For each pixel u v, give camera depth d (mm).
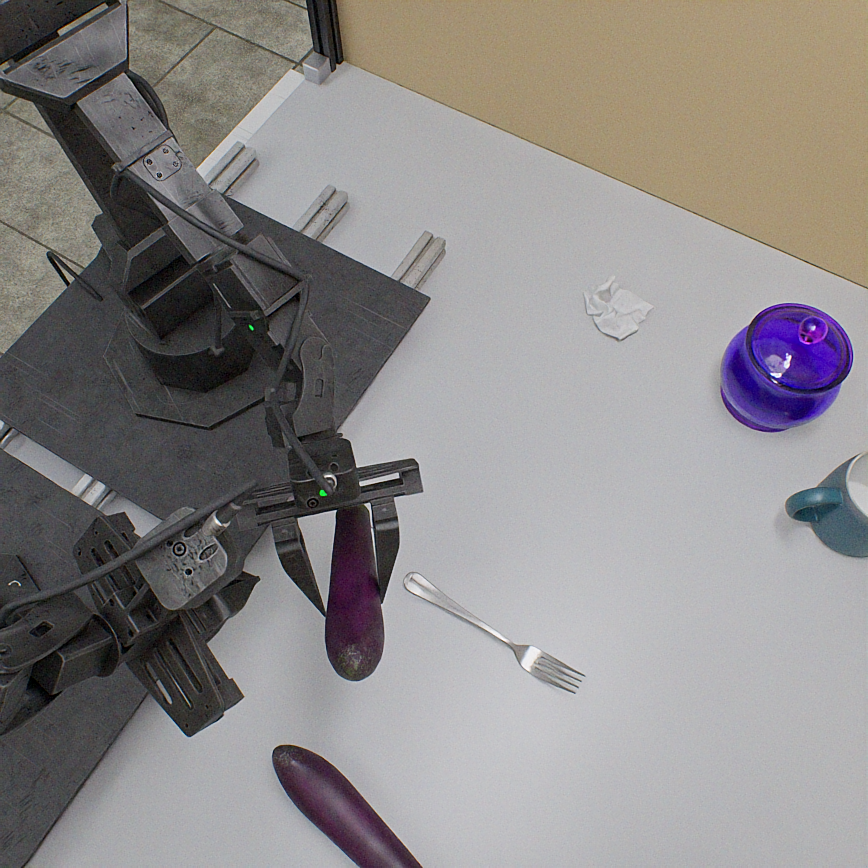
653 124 987
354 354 933
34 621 456
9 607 463
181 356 841
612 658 823
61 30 2367
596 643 830
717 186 1011
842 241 978
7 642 435
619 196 1078
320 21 1104
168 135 588
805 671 817
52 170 2141
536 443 925
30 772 745
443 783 774
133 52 2328
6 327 1934
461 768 780
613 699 806
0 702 420
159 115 671
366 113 1142
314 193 1081
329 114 1142
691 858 747
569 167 1099
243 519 649
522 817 761
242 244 579
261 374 912
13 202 2096
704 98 921
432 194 1080
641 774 777
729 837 754
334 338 943
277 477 869
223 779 776
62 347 938
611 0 885
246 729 795
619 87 970
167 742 790
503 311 1001
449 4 1005
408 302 964
